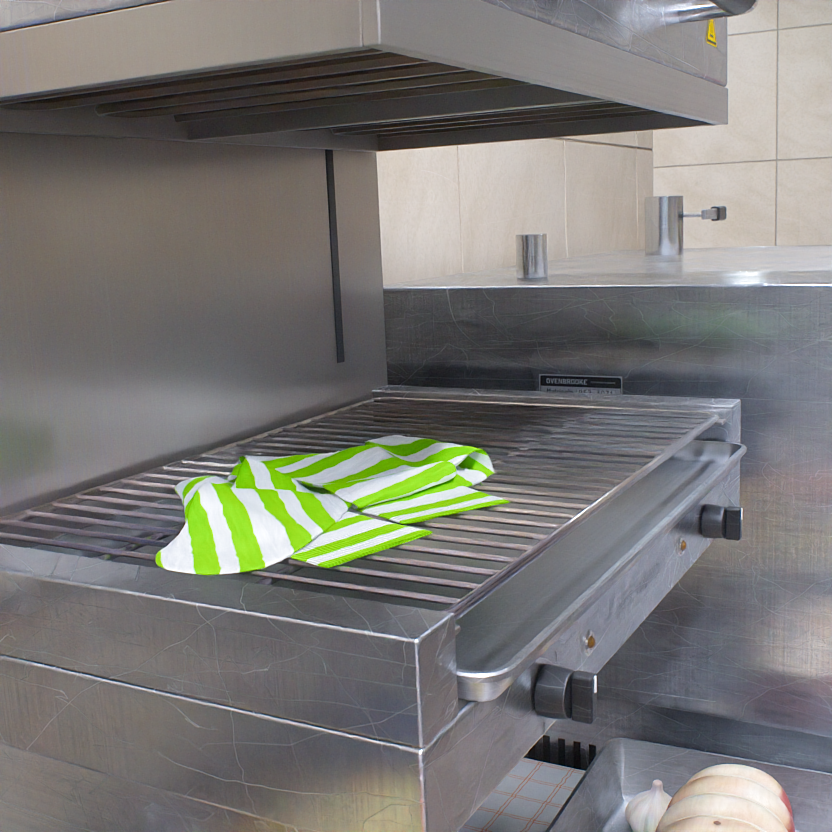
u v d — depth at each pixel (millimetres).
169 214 827
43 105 662
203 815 605
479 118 882
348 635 461
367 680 460
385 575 547
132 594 520
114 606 527
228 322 895
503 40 512
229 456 841
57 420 739
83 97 647
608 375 1098
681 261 1471
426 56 451
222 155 878
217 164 873
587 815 1023
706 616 1094
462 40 475
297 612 482
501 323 1145
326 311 1022
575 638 610
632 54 681
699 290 1038
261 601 498
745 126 3203
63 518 686
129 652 528
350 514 653
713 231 3304
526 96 689
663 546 760
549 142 1796
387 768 464
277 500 650
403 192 1379
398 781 462
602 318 1090
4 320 696
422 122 907
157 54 467
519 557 561
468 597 507
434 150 1446
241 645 491
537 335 1128
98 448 774
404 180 1380
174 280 835
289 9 431
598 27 624
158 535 649
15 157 696
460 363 1177
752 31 3145
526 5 533
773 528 1045
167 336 832
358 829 478
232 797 512
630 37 676
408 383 1213
